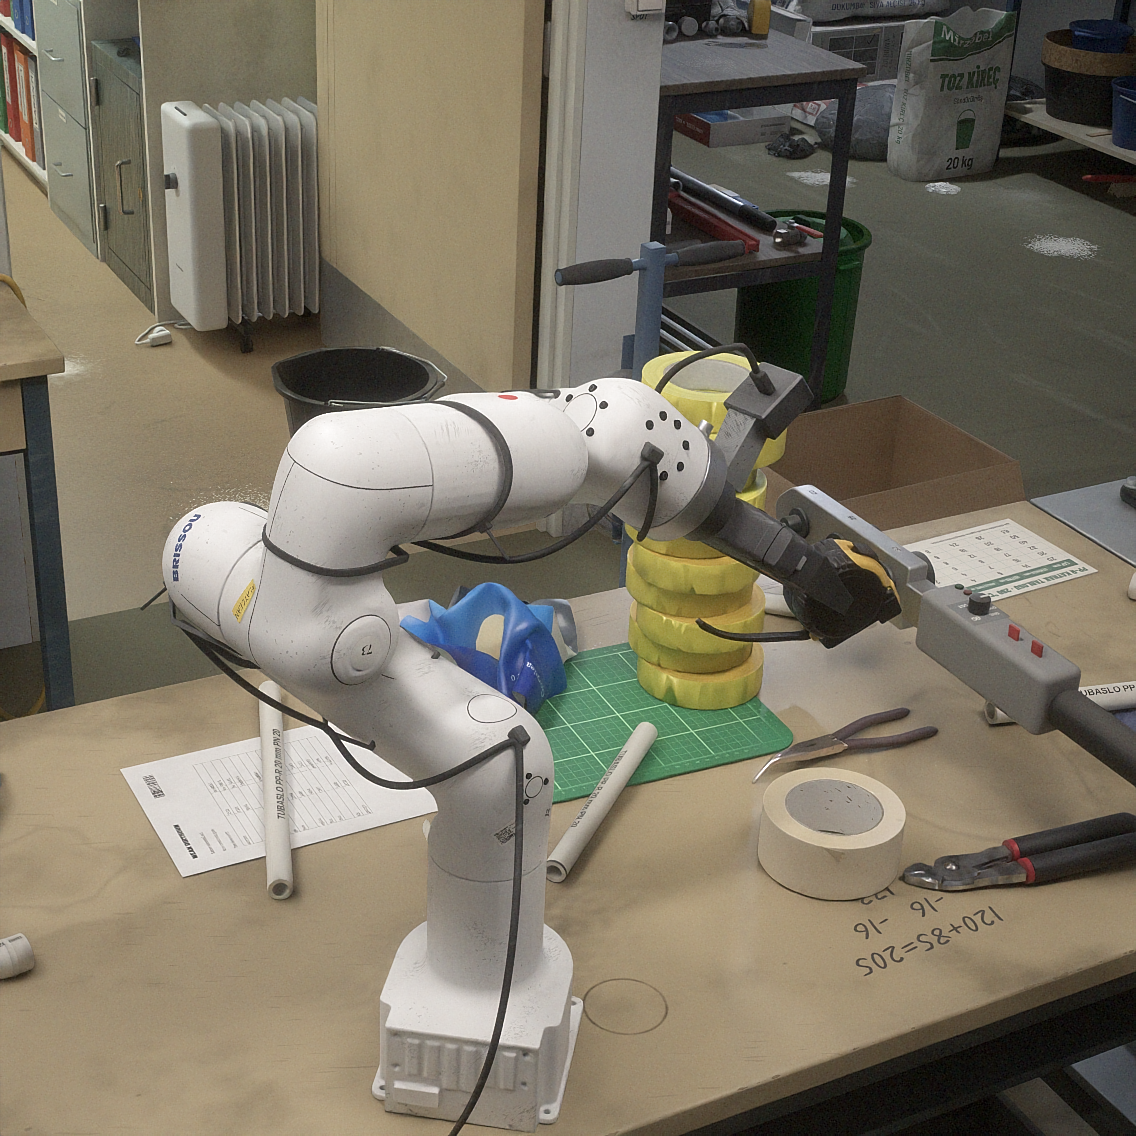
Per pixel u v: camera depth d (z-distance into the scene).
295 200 4.712
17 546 3.448
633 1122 1.341
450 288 4.109
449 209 4.041
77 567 3.802
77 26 5.093
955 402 4.730
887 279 5.506
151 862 1.576
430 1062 1.311
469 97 3.860
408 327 4.348
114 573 3.787
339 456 1.069
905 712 1.818
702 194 4.336
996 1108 2.162
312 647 1.092
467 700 1.275
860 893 1.568
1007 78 6.385
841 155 3.965
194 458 4.264
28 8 5.626
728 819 1.663
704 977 1.479
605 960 1.492
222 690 1.811
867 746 1.756
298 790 1.671
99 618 3.631
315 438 1.078
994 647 1.673
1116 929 1.552
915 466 4.062
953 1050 1.509
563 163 3.665
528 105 3.678
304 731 1.753
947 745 1.781
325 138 4.579
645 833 1.640
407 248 4.271
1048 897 1.586
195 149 4.517
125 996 1.432
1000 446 4.509
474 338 4.049
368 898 1.547
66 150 5.430
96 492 4.096
